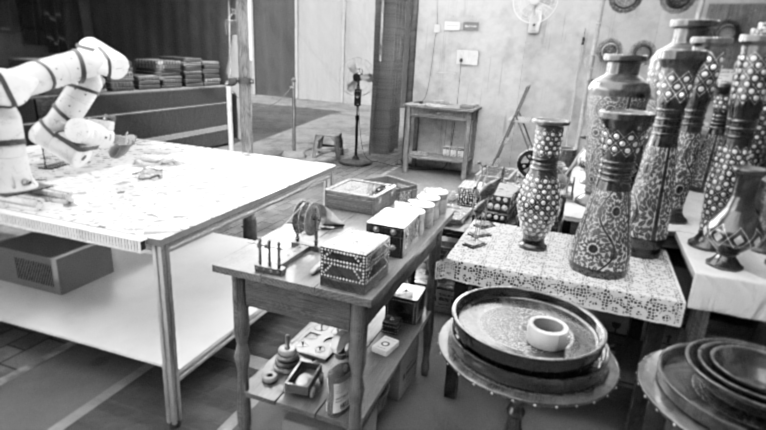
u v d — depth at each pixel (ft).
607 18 17.322
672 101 6.174
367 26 41.028
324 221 6.075
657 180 6.420
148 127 18.940
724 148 6.030
